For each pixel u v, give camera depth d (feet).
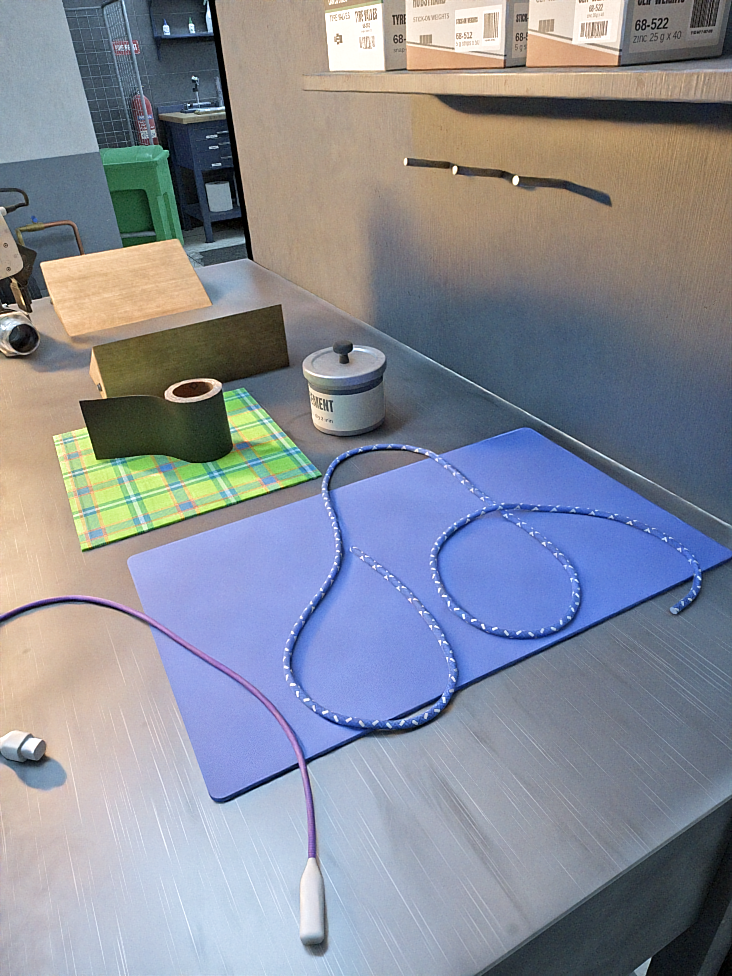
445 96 2.357
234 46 3.783
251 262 4.584
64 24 7.347
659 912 1.967
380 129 2.772
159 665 1.580
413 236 2.803
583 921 1.670
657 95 1.207
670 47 1.350
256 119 3.828
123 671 1.571
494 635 1.574
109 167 13.244
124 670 1.574
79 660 1.610
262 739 1.377
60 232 8.207
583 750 1.322
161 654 1.592
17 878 1.184
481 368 2.671
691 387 1.843
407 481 2.150
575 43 1.420
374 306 3.289
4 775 1.359
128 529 2.035
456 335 2.752
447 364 2.878
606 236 1.937
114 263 3.877
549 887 1.114
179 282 3.893
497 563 1.788
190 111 17.588
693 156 1.635
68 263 3.815
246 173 4.217
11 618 1.749
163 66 17.761
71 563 1.927
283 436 2.463
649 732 1.346
